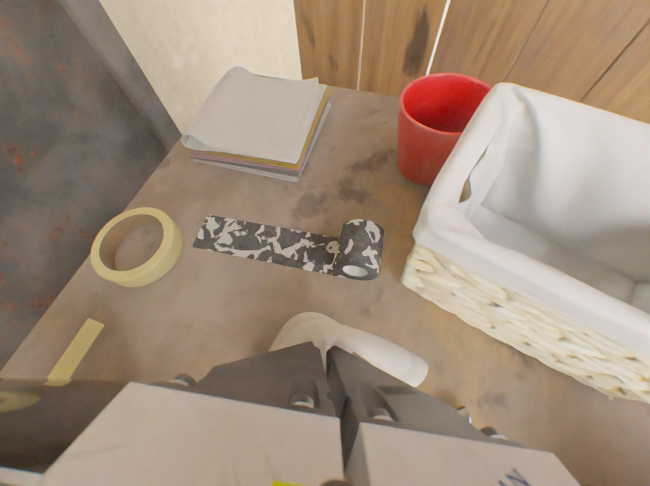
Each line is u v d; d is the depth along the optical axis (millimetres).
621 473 217
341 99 450
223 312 299
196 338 288
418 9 555
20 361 287
